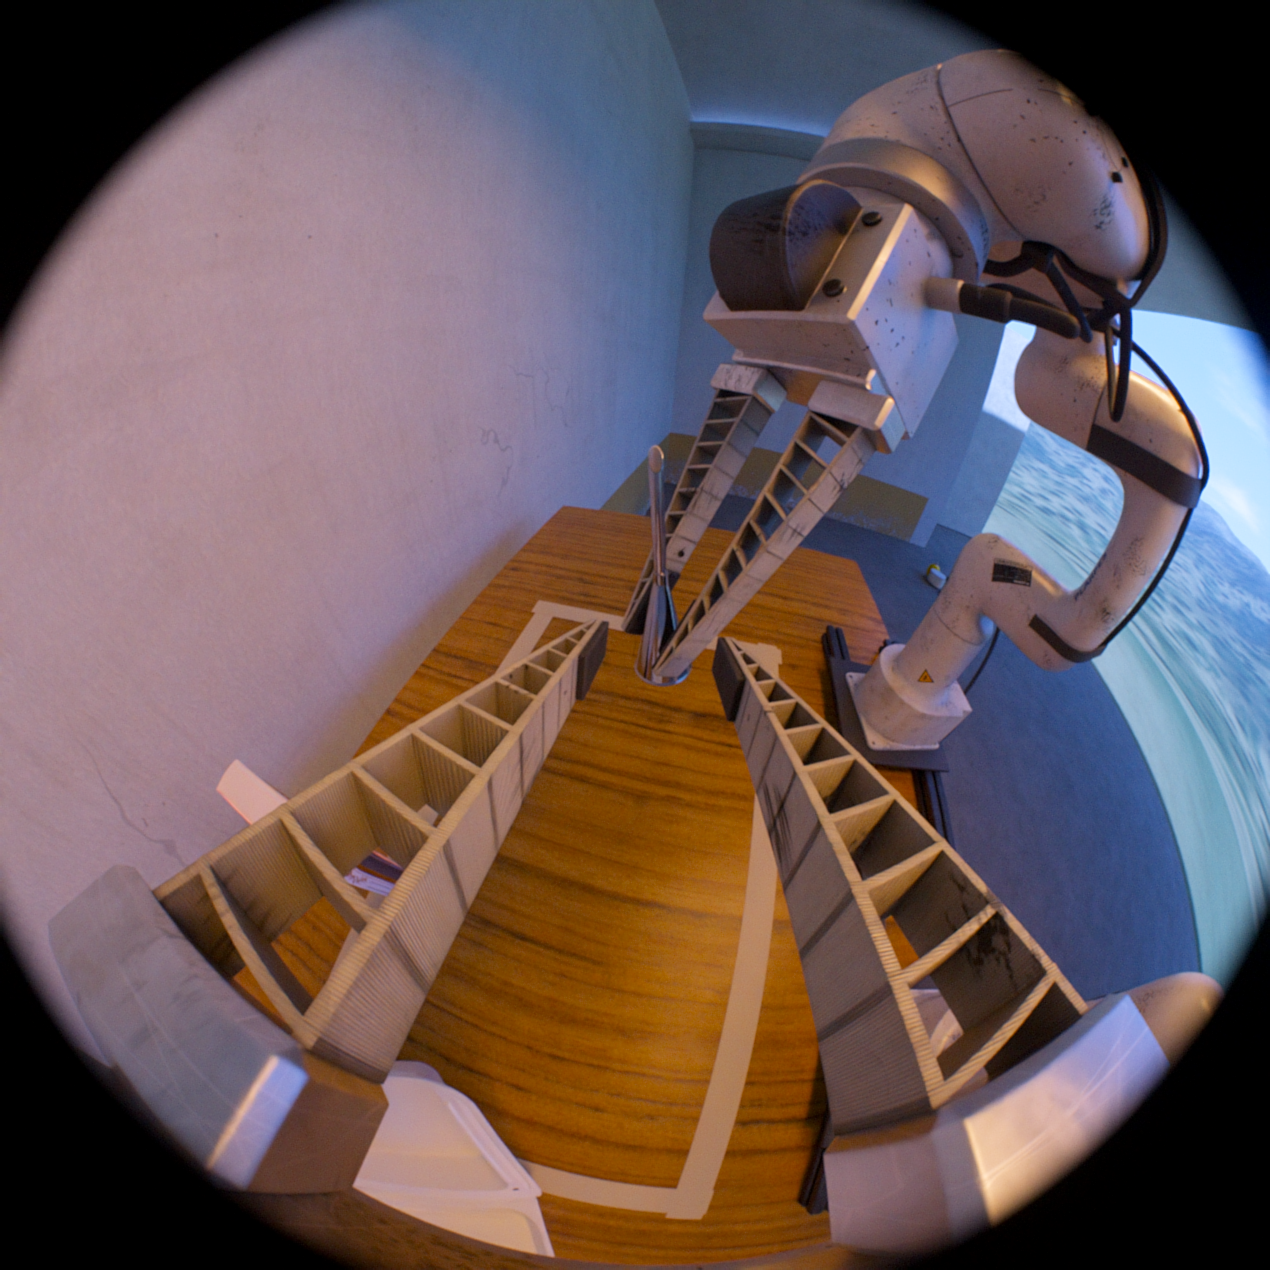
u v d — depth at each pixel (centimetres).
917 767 36.4
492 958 24.2
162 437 13.7
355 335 31.5
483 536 80.1
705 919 28.3
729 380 11.4
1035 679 157.7
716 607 11.5
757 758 5.9
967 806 103.5
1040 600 19.6
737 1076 16.2
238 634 28.8
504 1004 21.0
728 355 235.3
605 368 120.4
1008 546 23.2
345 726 49.3
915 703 34.9
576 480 125.7
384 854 29.8
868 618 64.2
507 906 28.2
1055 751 115.6
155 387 10.6
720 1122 12.6
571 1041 19.1
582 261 75.8
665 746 43.1
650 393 195.5
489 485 76.7
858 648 57.6
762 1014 20.8
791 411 251.0
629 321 127.8
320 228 17.0
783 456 9.8
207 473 20.3
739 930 27.3
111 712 12.1
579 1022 20.5
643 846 34.0
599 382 119.3
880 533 291.0
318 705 43.3
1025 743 122.5
